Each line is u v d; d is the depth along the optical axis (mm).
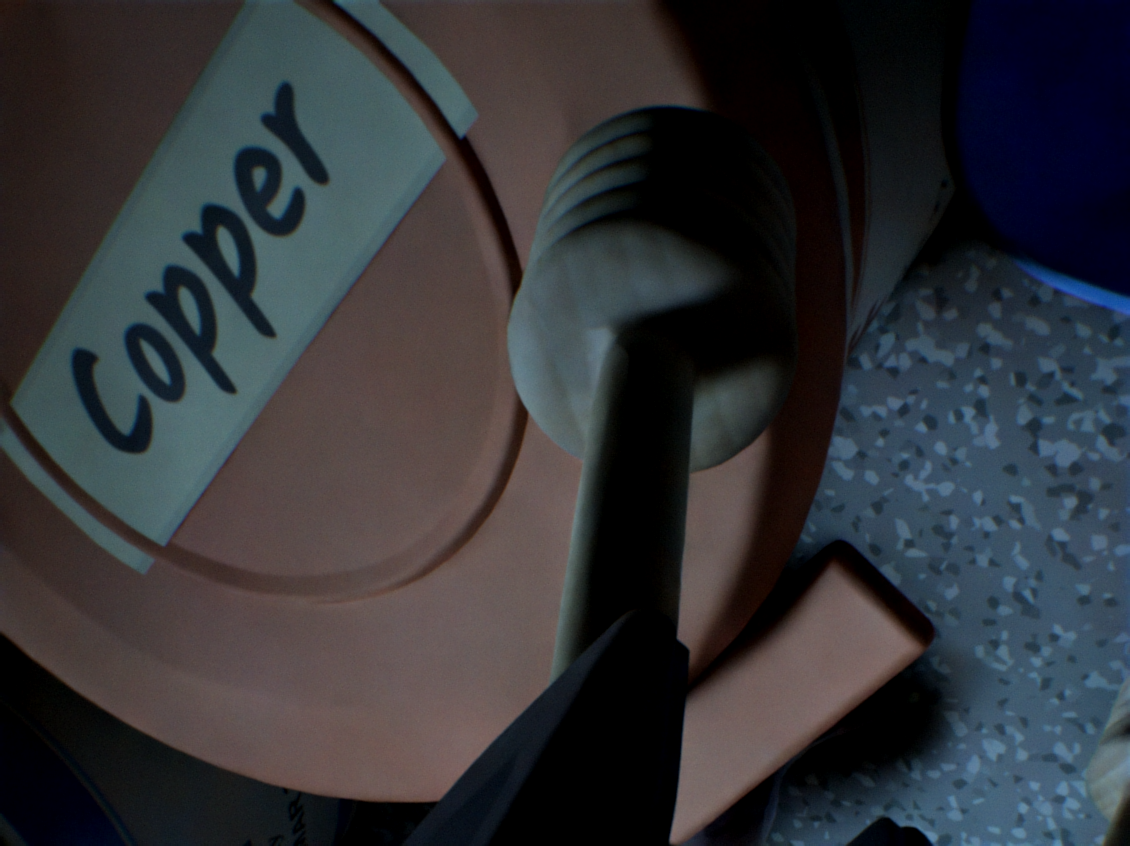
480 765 90
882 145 233
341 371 218
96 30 206
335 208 206
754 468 200
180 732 258
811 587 221
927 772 372
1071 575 336
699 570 210
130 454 238
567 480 212
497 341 208
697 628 214
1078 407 318
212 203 212
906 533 345
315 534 233
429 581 230
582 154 154
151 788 363
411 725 240
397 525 227
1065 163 214
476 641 229
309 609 240
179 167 211
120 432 236
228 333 221
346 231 207
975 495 335
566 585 113
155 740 367
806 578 221
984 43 197
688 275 135
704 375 139
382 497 226
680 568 116
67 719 355
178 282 220
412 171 199
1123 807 315
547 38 183
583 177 145
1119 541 329
